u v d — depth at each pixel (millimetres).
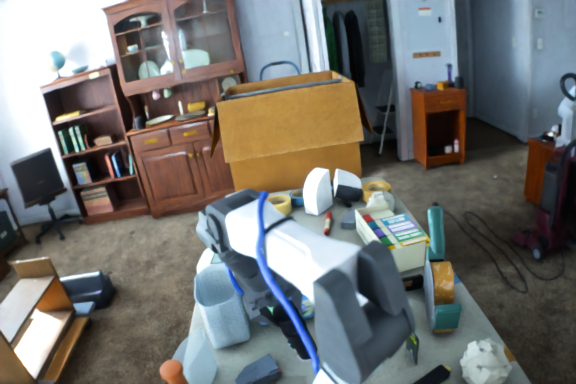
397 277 365
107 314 2175
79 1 2910
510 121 4055
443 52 3352
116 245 3026
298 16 3140
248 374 752
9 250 3018
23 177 2891
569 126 2074
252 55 3274
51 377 1554
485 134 4192
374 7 3515
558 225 1901
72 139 3159
